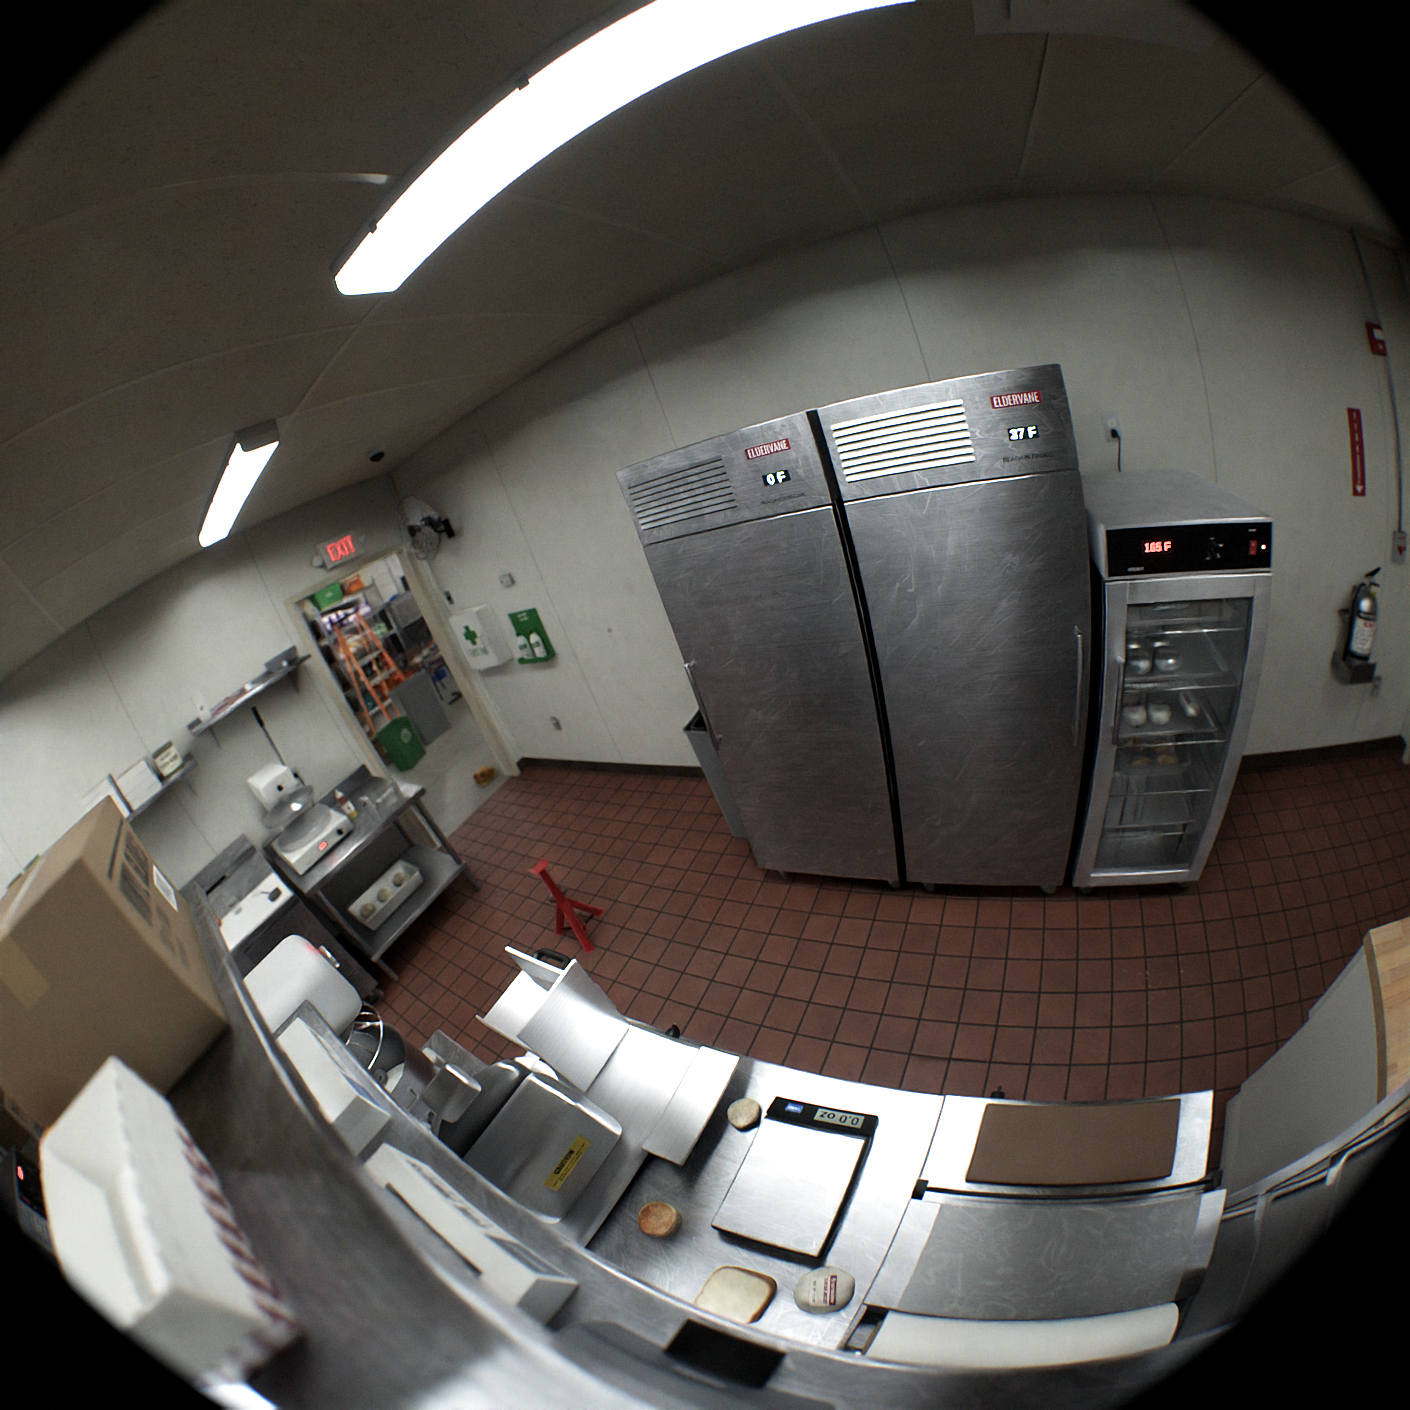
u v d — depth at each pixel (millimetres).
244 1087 221
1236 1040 749
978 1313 225
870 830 1980
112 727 1806
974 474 1186
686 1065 891
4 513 480
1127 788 1638
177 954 289
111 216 188
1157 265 942
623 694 3470
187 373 745
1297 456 917
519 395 2632
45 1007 129
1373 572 738
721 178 967
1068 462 1034
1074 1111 489
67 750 1529
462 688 4139
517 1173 562
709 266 1700
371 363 1408
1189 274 872
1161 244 875
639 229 1192
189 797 2200
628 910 2638
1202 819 1279
